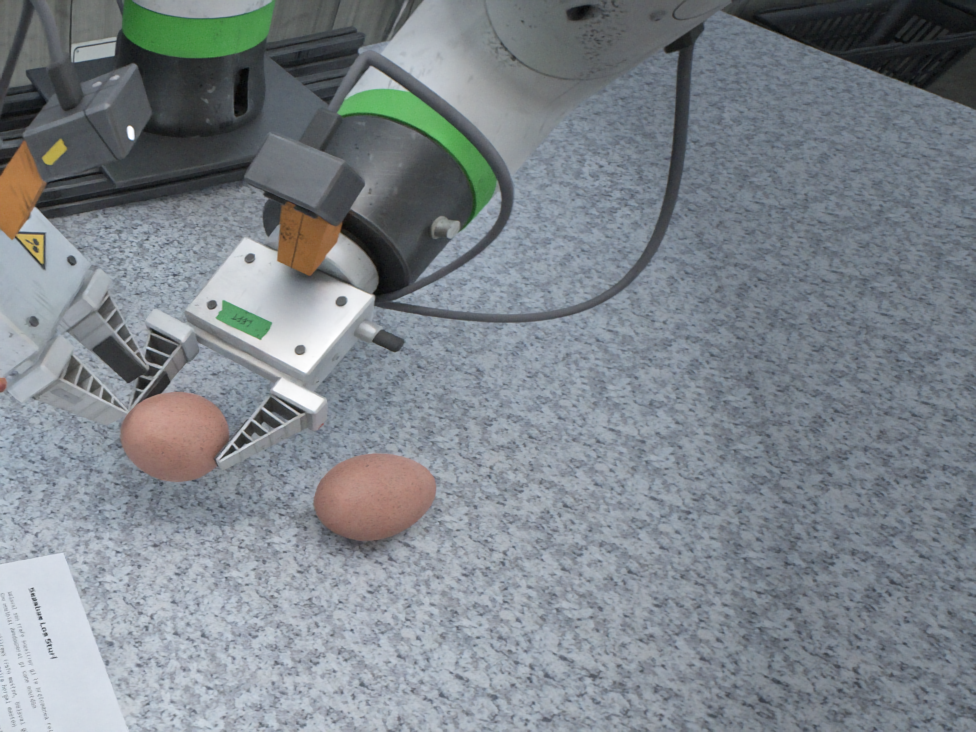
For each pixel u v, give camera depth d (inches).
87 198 31.27
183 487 22.64
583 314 27.23
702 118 34.70
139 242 30.31
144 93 14.64
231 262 19.63
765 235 29.62
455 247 29.76
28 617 19.88
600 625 19.82
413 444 23.65
